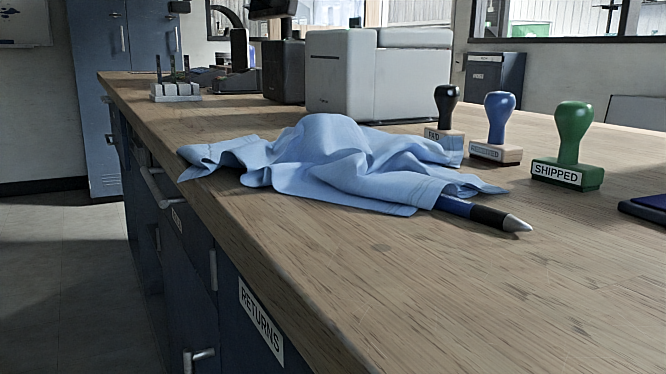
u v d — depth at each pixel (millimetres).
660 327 224
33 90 3352
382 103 801
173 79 1113
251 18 1736
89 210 3178
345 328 220
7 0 3158
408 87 816
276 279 284
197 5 3683
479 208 352
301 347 259
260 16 1651
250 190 428
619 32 2374
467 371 192
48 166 3505
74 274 2295
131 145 1720
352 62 759
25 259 2448
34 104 3374
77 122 3518
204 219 447
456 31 3365
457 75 3406
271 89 1082
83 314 1958
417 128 768
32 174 3473
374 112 799
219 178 465
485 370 193
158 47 3178
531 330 221
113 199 3341
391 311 235
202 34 3749
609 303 245
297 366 365
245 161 429
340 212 374
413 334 216
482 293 253
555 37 2670
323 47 825
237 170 496
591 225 353
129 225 2424
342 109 790
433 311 235
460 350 205
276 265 284
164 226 962
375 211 378
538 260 294
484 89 2947
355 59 760
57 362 1662
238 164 487
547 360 199
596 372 192
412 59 806
